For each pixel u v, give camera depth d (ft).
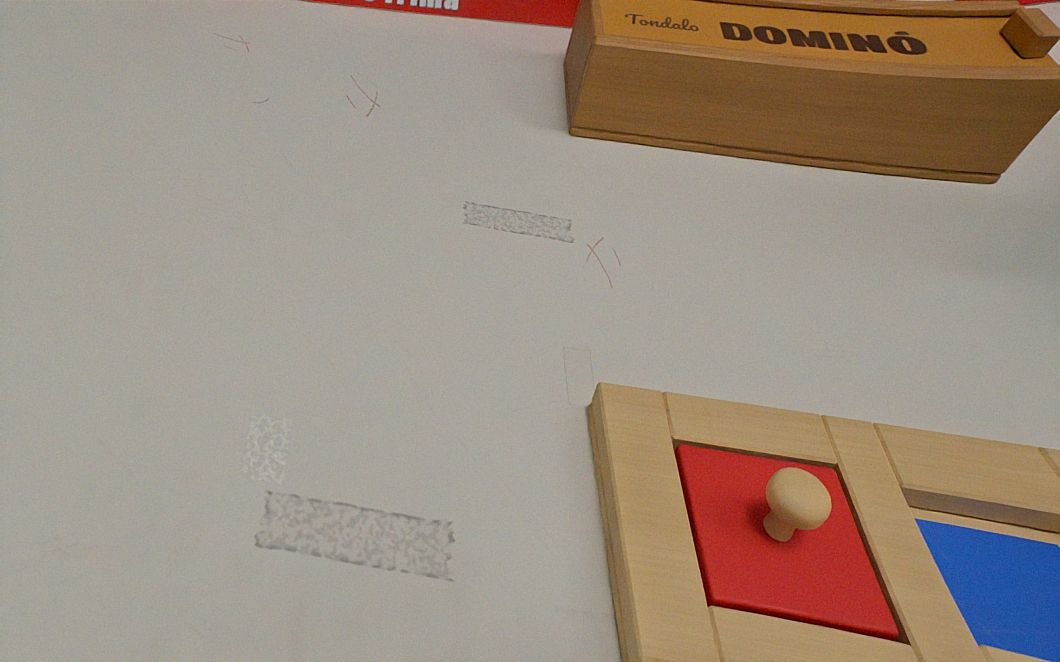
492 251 1.307
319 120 1.513
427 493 1.017
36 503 0.984
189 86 1.560
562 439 1.080
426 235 1.324
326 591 0.929
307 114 1.523
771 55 1.393
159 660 0.873
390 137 1.490
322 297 1.224
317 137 1.479
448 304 1.227
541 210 1.377
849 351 1.205
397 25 1.741
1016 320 1.257
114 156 1.413
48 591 0.916
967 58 1.415
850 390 1.159
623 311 1.235
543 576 0.956
